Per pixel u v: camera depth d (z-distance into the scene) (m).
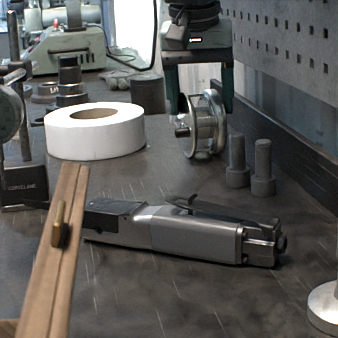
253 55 0.856
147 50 2.274
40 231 0.642
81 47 1.846
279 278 0.519
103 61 1.908
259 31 0.815
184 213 0.570
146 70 1.808
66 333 0.211
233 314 0.469
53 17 2.577
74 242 0.283
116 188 0.760
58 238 0.272
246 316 0.465
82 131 0.862
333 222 0.625
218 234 0.538
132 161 0.864
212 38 0.776
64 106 1.355
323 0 0.601
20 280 0.537
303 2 0.652
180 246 0.559
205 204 0.561
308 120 0.836
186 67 1.622
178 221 0.555
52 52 1.829
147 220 0.569
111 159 0.878
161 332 0.450
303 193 0.710
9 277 0.543
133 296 0.504
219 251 0.543
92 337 0.446
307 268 0.533
